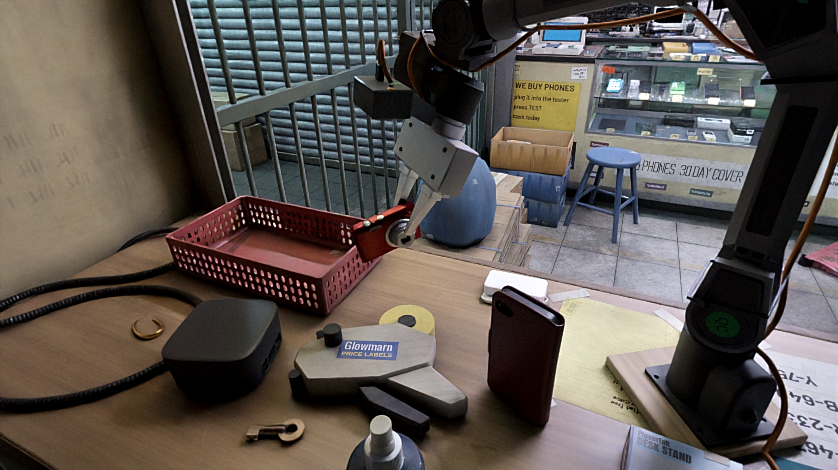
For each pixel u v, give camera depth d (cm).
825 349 55.6
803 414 47.5
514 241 207.7
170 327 62.4
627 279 224.1
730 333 39.9
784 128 33.4
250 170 114.9
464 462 43.8
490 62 50.8
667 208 286.8
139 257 79.0
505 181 246.0
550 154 252.4
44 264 72.3
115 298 68.6
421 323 57.6
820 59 30.2
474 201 160.3
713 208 271.5
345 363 51.3
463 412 47.6
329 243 80.3
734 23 437.2
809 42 30.0
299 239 82.5
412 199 209.2
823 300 205.9
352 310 64.6
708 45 279.5
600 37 482.4
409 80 55.9
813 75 31.0
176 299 68.0
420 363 51.0
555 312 41.4
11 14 63.0
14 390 53.2
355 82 51.1
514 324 44.1
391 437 31.1
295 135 128.8
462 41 48.0
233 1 341.4
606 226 272.2
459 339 58.8
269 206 82.6
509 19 44.6
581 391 50.9
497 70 280.7
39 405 50.3
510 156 261.8
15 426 48.8
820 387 50.5
